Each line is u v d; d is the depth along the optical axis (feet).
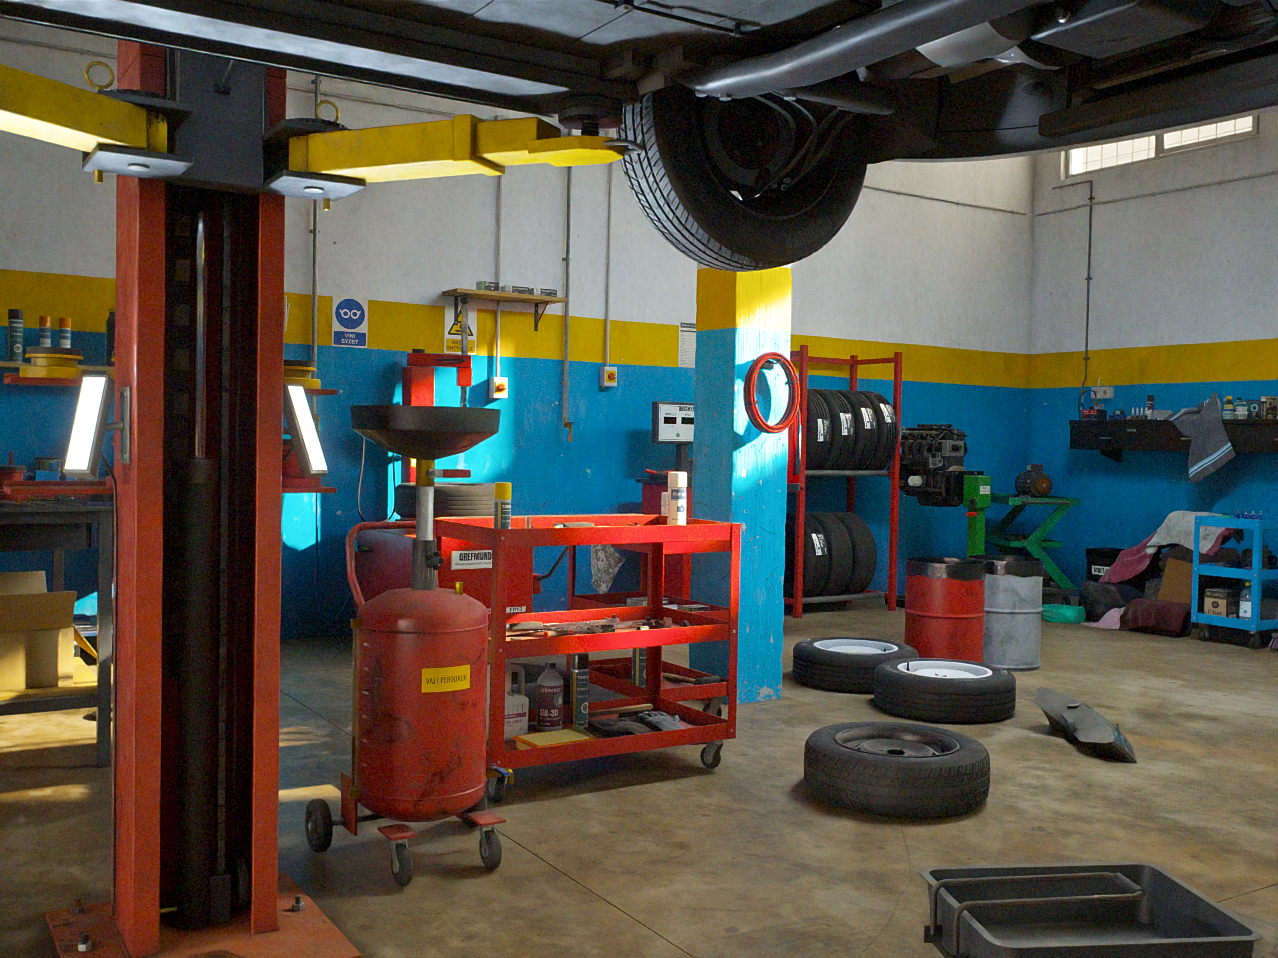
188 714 8.712
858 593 26.894
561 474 24.522
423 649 10.006
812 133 7.704
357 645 10.343
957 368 30.382
